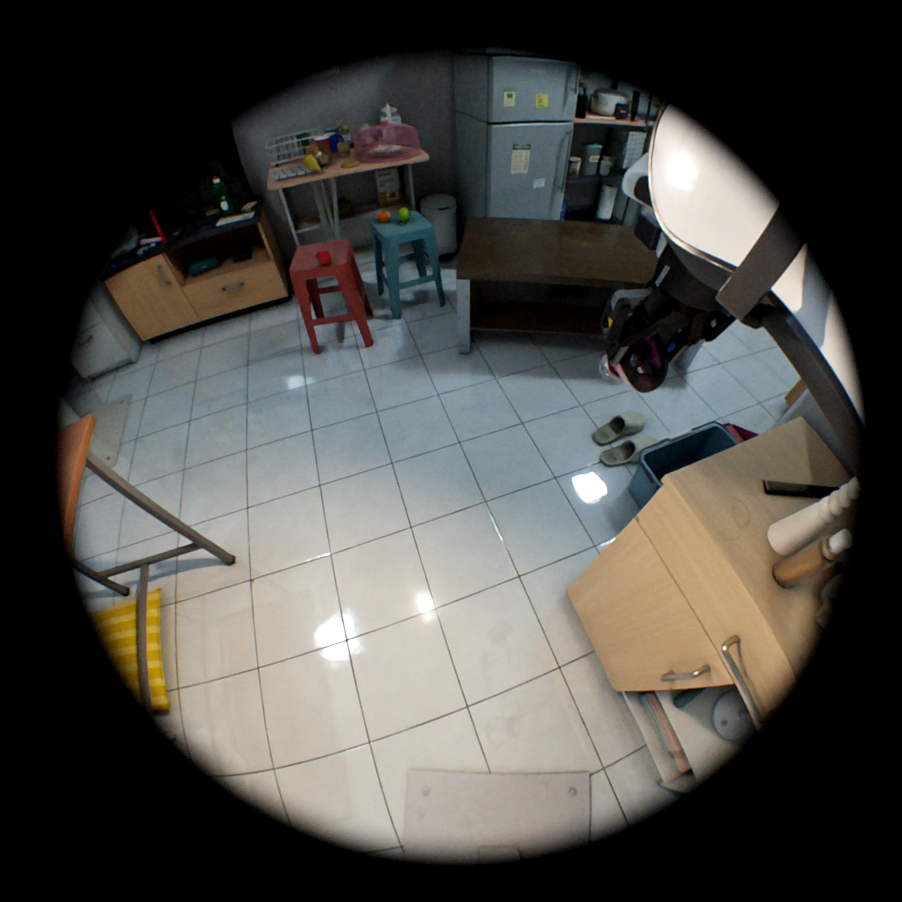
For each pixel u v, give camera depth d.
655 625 0.666
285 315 2.082
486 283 1.919
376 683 1.016
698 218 0.117
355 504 1.357
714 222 0.112
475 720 0.957
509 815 0.806
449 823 0.797
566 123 1.671
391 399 1.663
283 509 1.349
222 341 1.967
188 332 2.044
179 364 1.871
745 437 1.477
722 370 1.746
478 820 0.801
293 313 2.090
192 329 2.053
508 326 1.696
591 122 1.843
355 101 1.709
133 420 1.641
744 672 0.454
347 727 0.947
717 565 0.473
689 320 0.324
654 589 0.641
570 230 1.696
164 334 1.998
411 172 1.929
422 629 1.103
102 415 1.657
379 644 1.079
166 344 1.989
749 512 0.487
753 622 0.426
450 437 1.529
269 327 2.020
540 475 1.413
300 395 1.692
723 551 0.456
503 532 1.281
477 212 2.100
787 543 0.430
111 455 1.502
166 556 1.055
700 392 1.657
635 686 0.809
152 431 1.594
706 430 1.281
